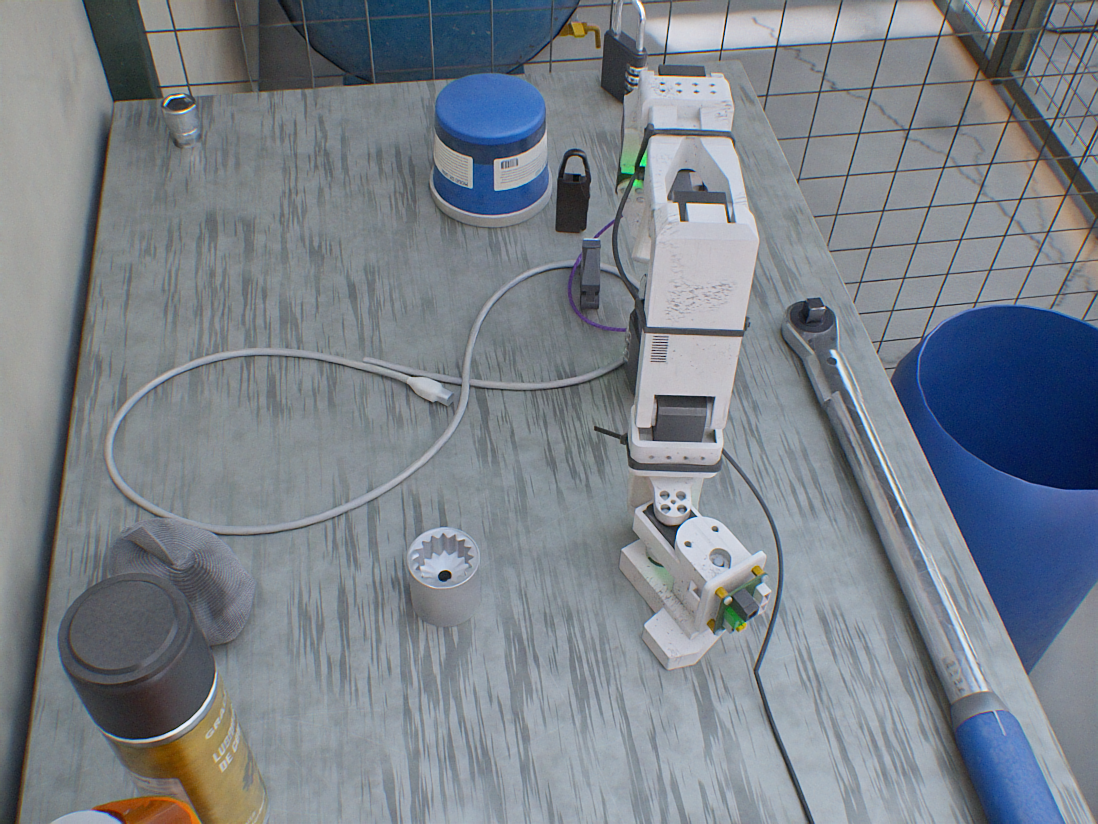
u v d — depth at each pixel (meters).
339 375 0.855
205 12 1.832
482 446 0.816
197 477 0.791
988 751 0.647
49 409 0.811
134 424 0.819
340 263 0.933
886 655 0.719
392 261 0.937
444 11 1.836
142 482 0.787
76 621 0.484
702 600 0.666
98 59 1.069
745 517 0.784
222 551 0.706
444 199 0.969
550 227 0.969
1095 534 1.320
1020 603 1.428
